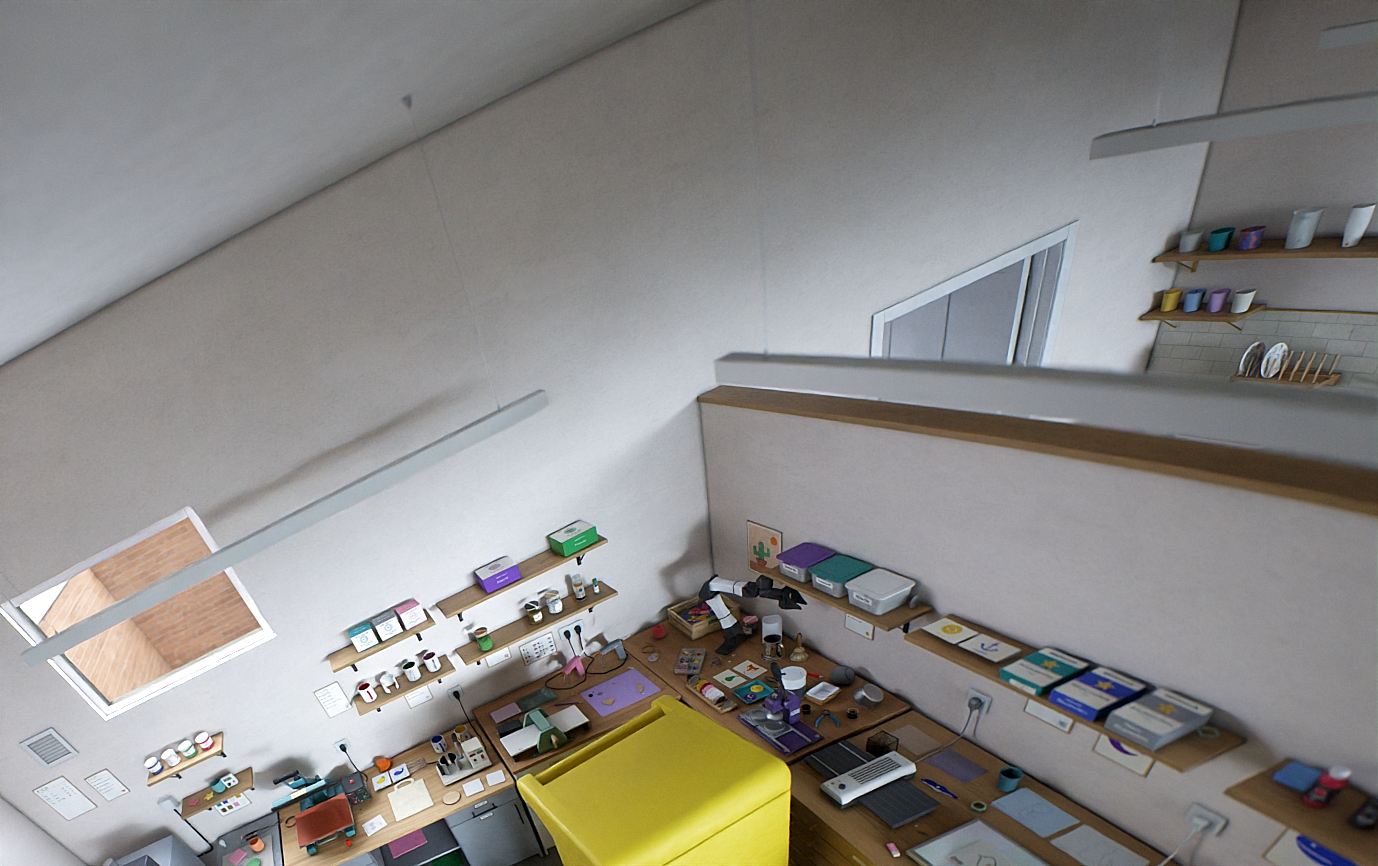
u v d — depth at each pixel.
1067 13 2.218
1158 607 1.532
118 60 0.681
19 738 3.291
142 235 1.528
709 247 2.534
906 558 2.245
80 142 0.839
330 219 2.239
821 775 2.512
